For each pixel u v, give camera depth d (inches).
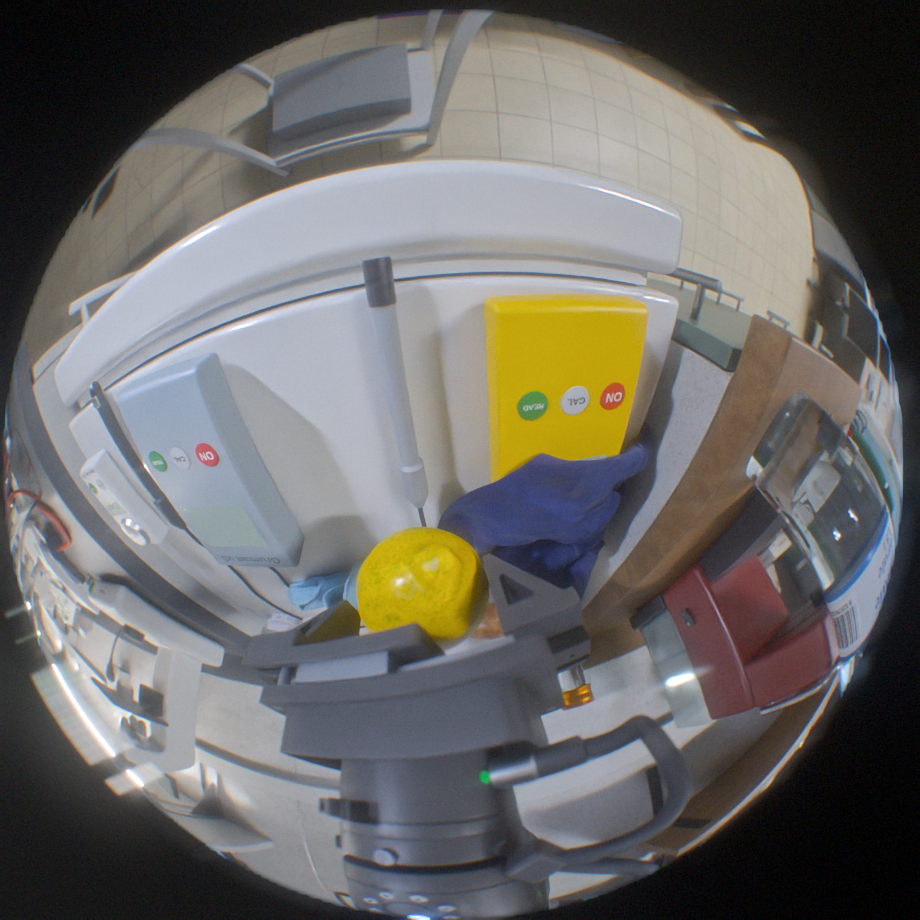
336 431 6.56
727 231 23.83
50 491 3.09
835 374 3.57
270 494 6.79
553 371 4.97
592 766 10.26
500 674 2.43
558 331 4.49
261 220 3.29
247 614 14.35
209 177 14.43
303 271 4.29
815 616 3.13
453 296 4.90
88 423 4.23
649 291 5.13
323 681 2.87
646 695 13.68
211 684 14.24
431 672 2.59
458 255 4.85
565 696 7.10
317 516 8.53
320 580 10.73
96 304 16.30
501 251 4.73
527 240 4.40
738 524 7.50
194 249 3.13
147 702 6.04
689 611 9.79
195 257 3.26
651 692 13.73
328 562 10.48
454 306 5.03
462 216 3.98
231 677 14.83
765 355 3.84
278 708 2.68
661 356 6.16
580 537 7.64
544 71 10.09
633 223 4.00
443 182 3.50
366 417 6.44
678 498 7.93
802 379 3.68
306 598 11.00
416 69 8.91
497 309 4.22
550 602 3.83
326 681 2.87
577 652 3.83
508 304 4.21
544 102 14.68
